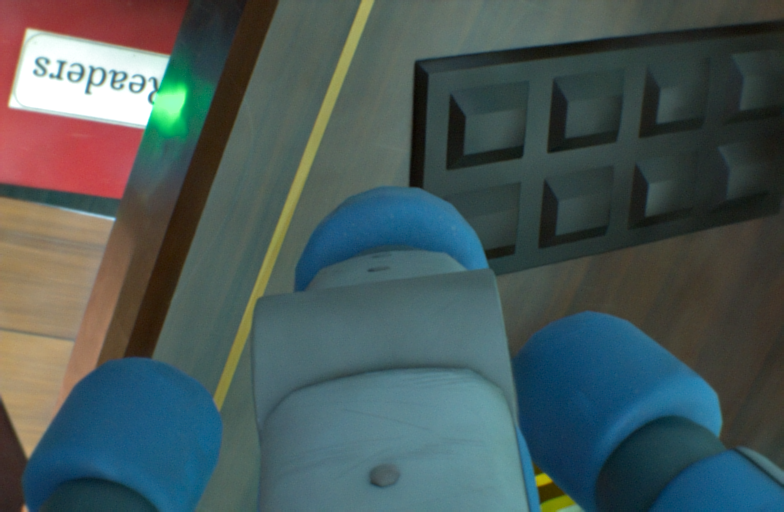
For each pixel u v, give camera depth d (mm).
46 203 895
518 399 176
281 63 288
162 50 858
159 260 299
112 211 923
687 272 381
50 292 1169
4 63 808
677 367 169
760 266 396
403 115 309
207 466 182
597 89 326
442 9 302
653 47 333
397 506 88
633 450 160
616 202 349
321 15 287
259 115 290
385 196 152
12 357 1177
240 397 321
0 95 815
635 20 331
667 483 156
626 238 357
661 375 166
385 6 294
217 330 309
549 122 326
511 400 101
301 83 292
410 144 314
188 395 182
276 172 299
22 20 802
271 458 96
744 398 421
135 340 304
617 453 162
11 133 830
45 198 893
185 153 295
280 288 313
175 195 296
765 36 351
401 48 301
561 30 321
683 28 340
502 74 313
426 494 89
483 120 312
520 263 342
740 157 362
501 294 348
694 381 168
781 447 444
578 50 323
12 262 1138
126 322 307
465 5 304
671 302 383
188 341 307
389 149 311
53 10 809
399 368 102
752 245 390
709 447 159
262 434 102
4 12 794
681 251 376
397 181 316
